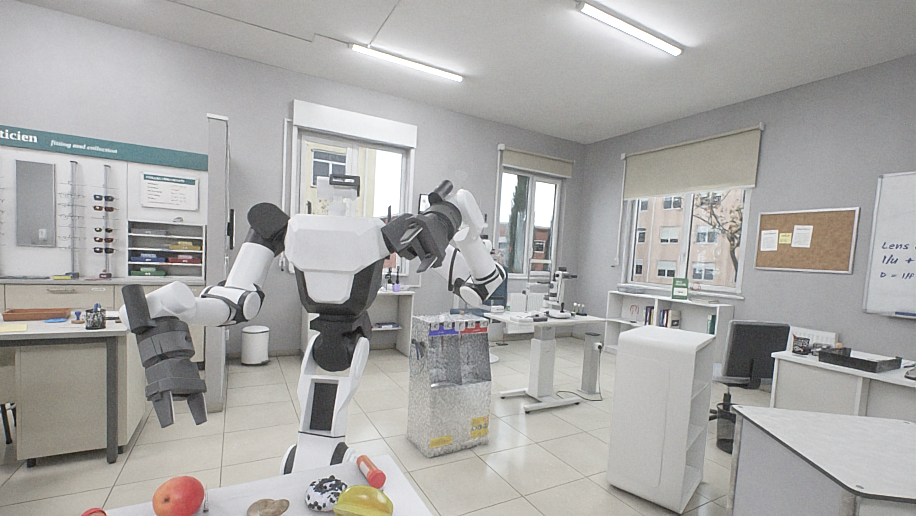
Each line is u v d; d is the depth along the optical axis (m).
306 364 1.230
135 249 3.646
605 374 4.533
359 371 1.244
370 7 3.131
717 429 2.901
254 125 4.215
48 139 3.442
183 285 0.871
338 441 1.201
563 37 3.399
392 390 3.623
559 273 3.401
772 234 4.190
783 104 4.138
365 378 3.915
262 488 0.819
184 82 3.900
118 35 3.639
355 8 3.156
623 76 4.046
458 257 1.194
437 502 2.035
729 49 3.438
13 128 3.336
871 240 3.531
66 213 3.551
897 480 0.768
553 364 3.519
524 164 5.874
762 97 4.305
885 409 2.188
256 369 4.001
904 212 3.363
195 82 3.942
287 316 4.531
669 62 3.715
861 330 3.593
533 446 2.699
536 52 3.672
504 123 5.681
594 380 3.853
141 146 3.746
